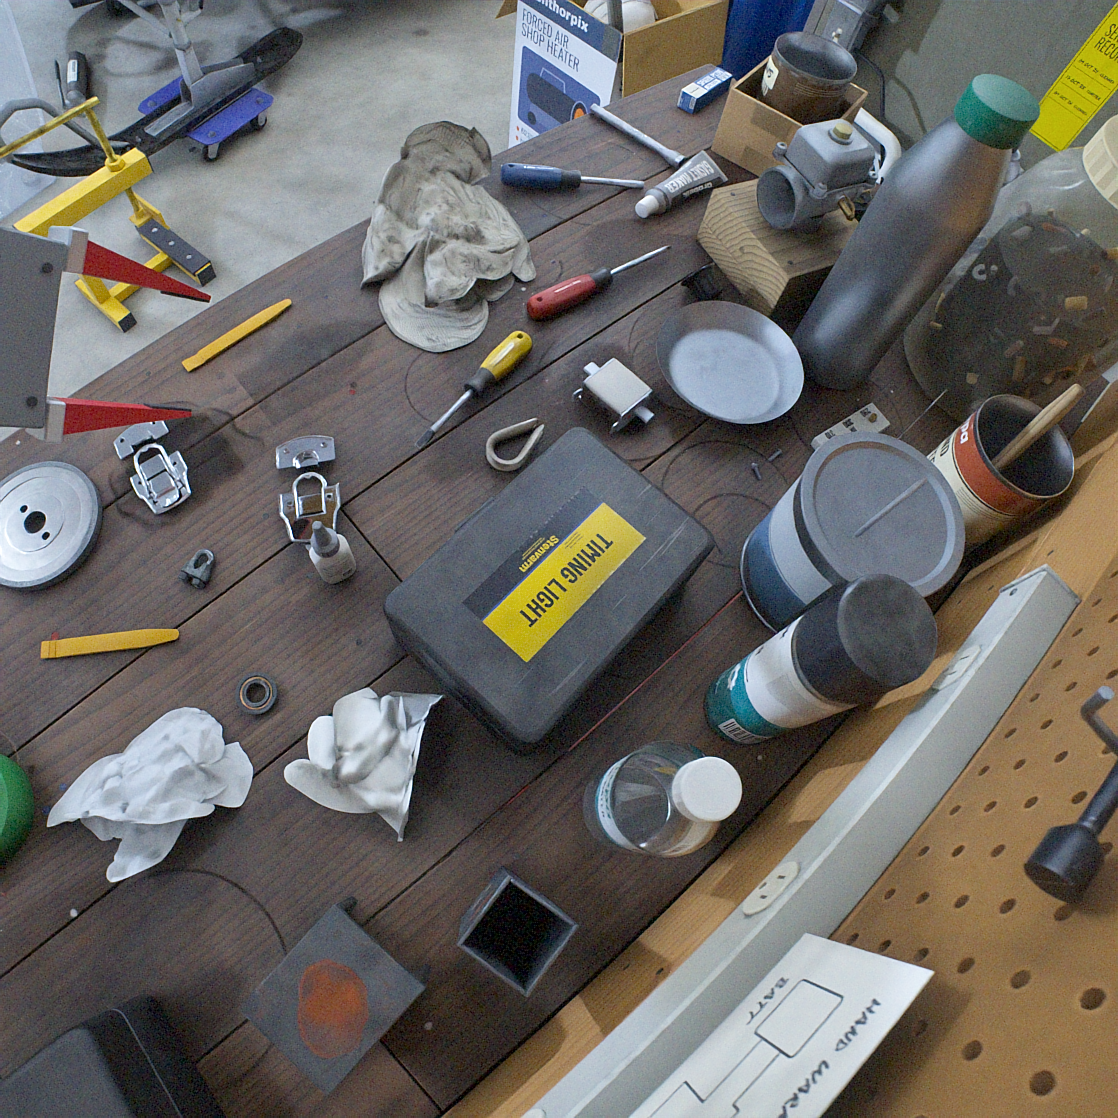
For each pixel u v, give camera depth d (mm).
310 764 519
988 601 521
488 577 518
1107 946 161
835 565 484
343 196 2020
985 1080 156
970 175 471
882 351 661
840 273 616
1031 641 351
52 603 559
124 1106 357
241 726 541
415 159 716
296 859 509
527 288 731
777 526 553
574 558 530
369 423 653
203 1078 443
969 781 305
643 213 774
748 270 726
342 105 2189
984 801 278
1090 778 226
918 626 369
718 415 680
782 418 701
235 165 2042
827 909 292
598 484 555
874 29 1010
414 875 515
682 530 548
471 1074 464
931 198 495
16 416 365
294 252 1920
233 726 541
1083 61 837
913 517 511
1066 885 170
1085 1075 138
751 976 279
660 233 782
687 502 654
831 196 646
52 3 2302
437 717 561
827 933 288
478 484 640
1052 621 357
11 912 467
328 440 631
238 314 687
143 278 419
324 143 2108
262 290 701
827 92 735
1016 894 208
